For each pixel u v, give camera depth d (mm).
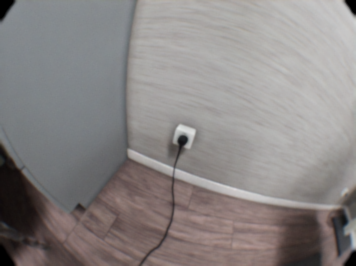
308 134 300
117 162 562
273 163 417
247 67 287
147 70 383
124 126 530
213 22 246
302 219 420
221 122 405
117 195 474
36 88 117
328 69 156
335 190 321
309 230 328
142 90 430
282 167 411
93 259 207
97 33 204
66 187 253
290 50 205
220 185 568
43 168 168
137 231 368
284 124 327
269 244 336
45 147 173
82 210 352
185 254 323
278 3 134
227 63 301
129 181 553
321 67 171
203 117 417
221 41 272
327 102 210
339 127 208
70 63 179
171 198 532
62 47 137
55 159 208
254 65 277
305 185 409
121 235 334
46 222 212
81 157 311
